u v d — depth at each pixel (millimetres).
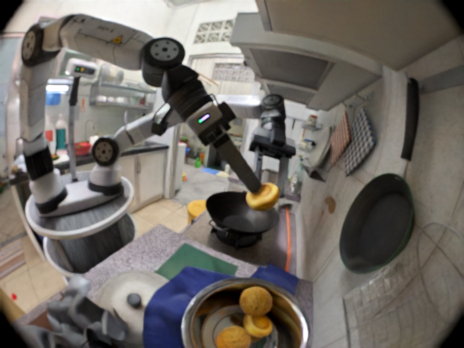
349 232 258
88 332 74
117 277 268
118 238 576
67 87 784
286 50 334
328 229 465
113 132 1641
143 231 1482
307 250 592
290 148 354
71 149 461
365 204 253
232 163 226
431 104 88
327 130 701
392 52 128
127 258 353
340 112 614
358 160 345
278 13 181
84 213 376
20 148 399
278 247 758
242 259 539
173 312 214
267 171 1188
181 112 225
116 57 157
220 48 1524
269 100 411
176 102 212
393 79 191
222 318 260
